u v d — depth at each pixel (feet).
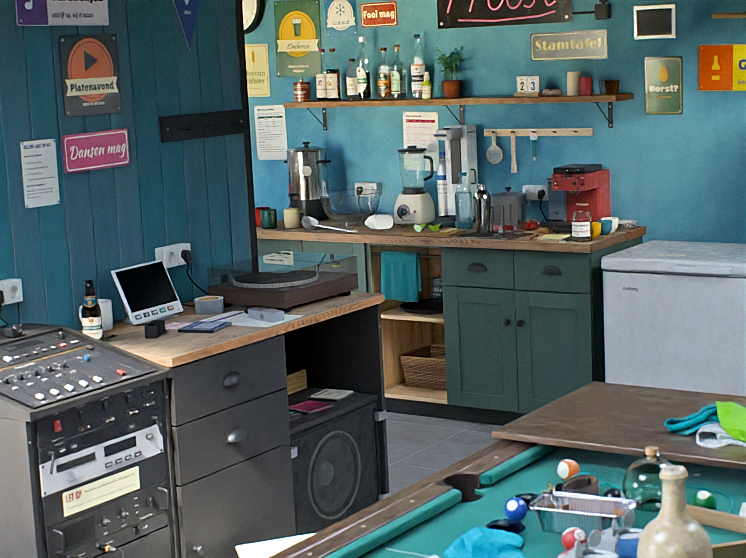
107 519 13.736
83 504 13.518
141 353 14.570
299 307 16.699
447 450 21.554
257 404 15.462
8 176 15.096
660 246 21.577
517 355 22.146
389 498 10.684
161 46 16.883
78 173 15.909
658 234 22.558
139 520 14.151
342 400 17.358
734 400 12.596
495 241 21.917
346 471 17.090
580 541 9.685
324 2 25.343
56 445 13.204
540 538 10.068
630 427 11.903
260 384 15.487
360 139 25.396
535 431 11.923
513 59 23.485
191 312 16.720
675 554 8.596
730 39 21.438
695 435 11.577
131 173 16.585
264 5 26.060
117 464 13.863
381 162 25.226
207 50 17.546
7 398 13.160
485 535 9.920
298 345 18.115
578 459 11.886
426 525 10.454
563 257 21.445
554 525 10.131
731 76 21.498
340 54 25.350
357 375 17.676
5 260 15.121
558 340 21.740
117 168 16.397
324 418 16.683
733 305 19.882
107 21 16.125
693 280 20.150
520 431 11.945
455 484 11.215
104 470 13.724
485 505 10.835
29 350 14.283
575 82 22.552
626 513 9.650
